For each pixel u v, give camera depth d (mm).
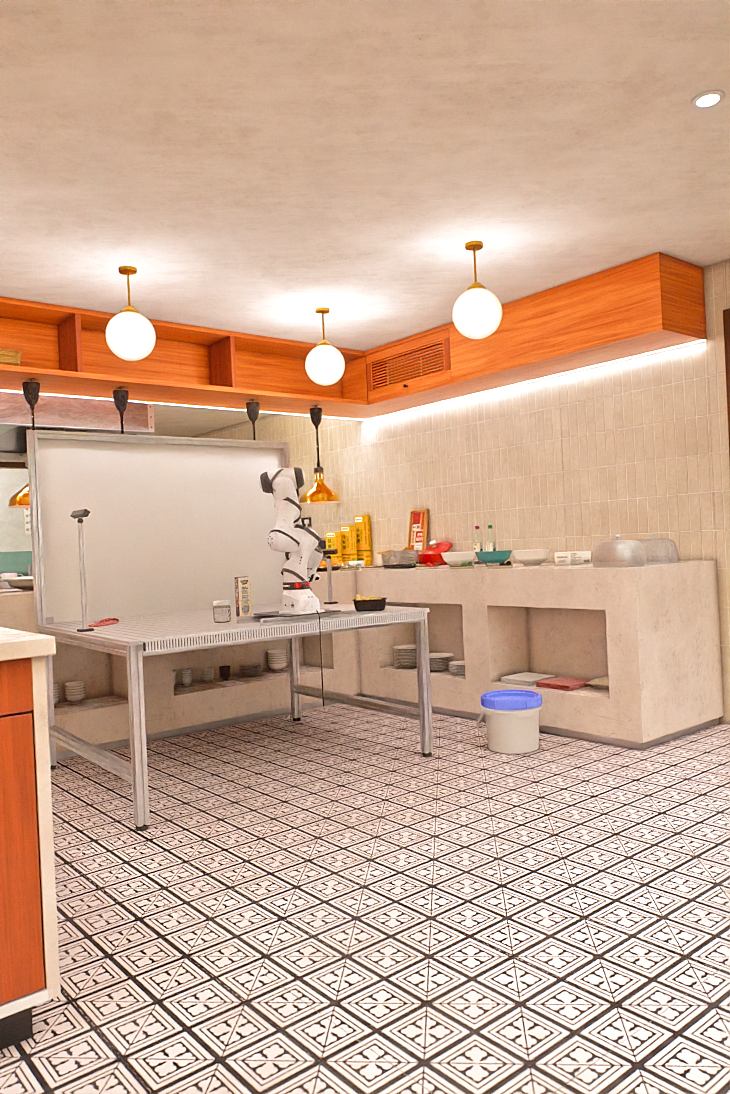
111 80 2455
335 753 4204
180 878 2676
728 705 4438
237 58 2374
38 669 1794
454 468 5979
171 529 4625
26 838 1765
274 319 5080
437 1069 1646
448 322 5336
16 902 1748
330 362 4794
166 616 4316
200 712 4860
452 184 3278
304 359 6036
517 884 2509
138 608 4495
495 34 2318
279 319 5085
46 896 1790
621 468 4900
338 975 2024
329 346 4845
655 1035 1724
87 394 5155
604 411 4979
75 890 2618
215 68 2418
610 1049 1684
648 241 4021
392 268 4242
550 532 5325
